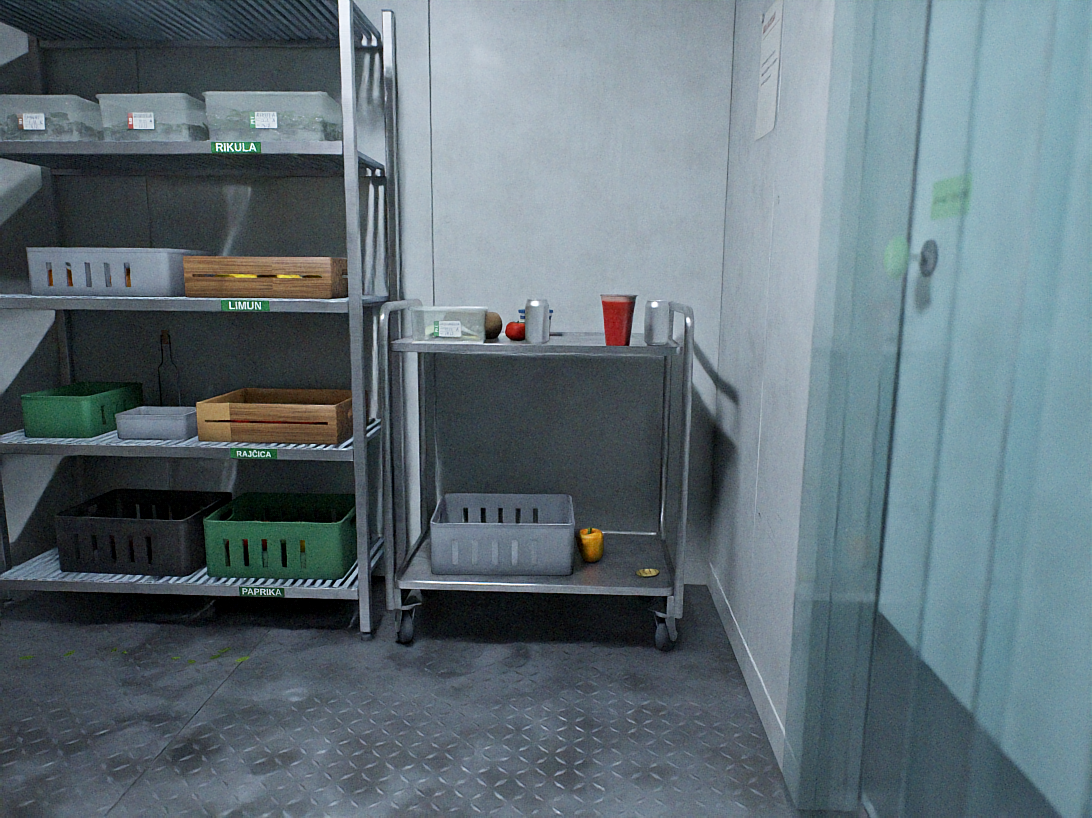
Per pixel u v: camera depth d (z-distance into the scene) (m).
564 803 1.513
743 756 1.667
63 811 1.478
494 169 2.401
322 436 2.127
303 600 2.443
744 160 2.126
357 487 2.099
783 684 1.630
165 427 2.165
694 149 2.362
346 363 2.529
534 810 1.493
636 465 2.542
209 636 2.195
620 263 2.432
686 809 1.500
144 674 1.984
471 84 2.361
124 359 2.563
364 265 2.471
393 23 2.314
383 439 1.995
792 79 1.642
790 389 1.616
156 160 2.217
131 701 1.858
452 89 2.366
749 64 2.082
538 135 2.377
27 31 2.273
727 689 1.938
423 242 2.450
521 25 2.325
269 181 2.440
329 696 1.889
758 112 1.955
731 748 1.695
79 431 2.173
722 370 2.404
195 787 1.550
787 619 1.608
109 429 2.265
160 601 2.426
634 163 2.378
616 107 2.352
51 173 2.426
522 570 2.136
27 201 2.488
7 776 1.579
